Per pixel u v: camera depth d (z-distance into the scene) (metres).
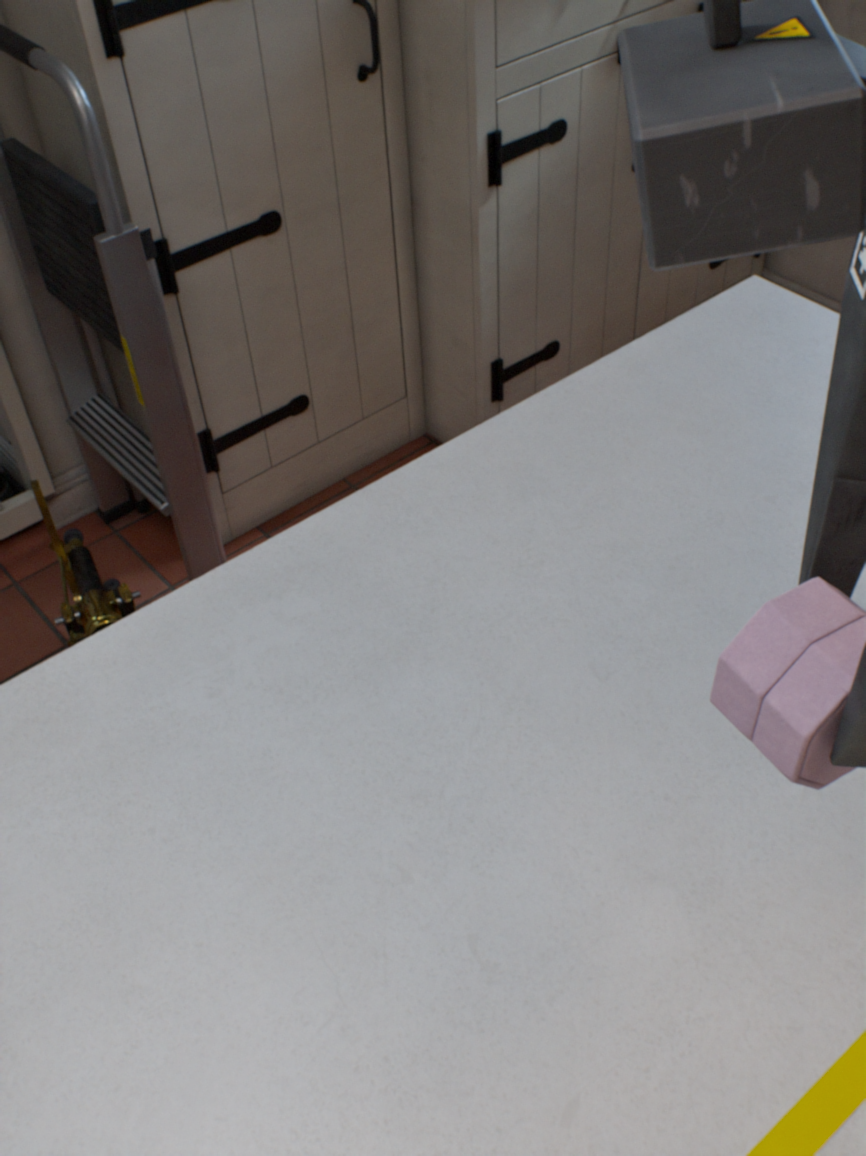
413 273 2.020
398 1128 0.569
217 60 1.567
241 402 1.914
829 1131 0.558
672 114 0.235
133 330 1.538
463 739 0.740
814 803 0.692
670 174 0.237
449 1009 0.611
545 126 1.804
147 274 1.507
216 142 1.631
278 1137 0.568
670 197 0.240
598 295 2.123
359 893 0.663
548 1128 0.565
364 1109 0.576
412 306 2.061
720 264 2.332
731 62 0.248
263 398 1.941
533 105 1.764
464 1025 0.605
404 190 1.907
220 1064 0.596
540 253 1.954
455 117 1.737
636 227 2.091
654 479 0.917
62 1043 0.608
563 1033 0.599
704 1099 0.572
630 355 1.043
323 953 0.638
